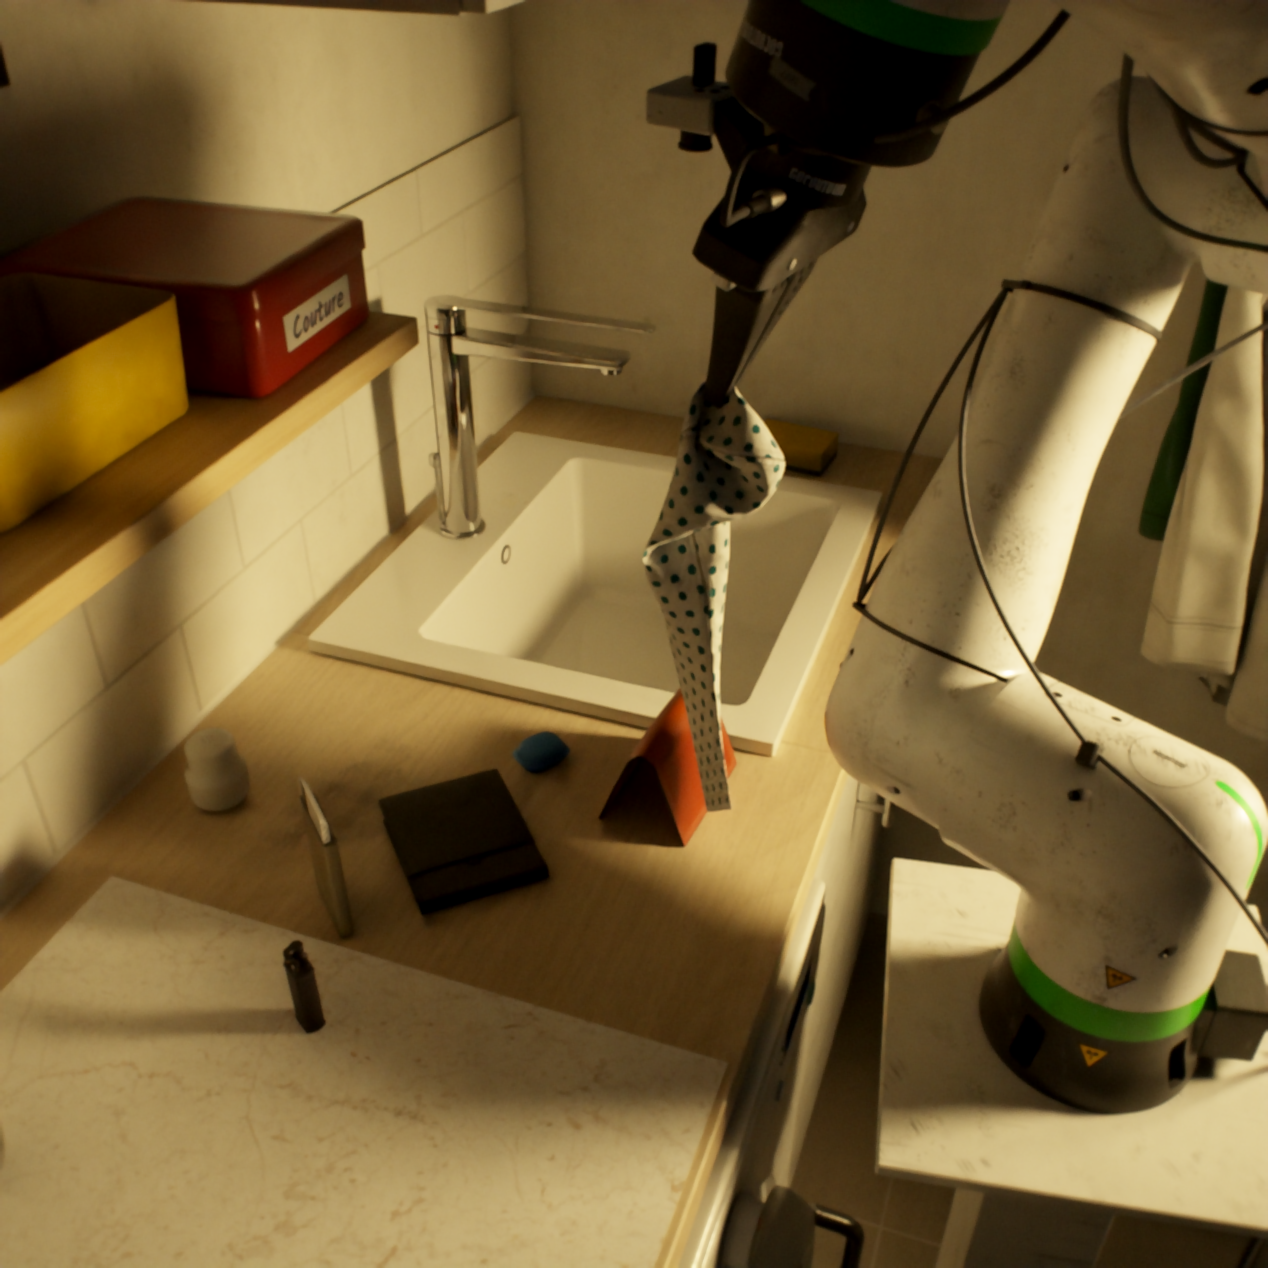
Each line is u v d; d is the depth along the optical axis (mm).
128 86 964
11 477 674
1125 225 812
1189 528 1265
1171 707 1718
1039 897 837
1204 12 389
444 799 1081
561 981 941
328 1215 787
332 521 1354
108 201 969
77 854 1046
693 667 774
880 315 1567
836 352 1613
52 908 997
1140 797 779
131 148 981
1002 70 1374
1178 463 1297
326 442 1312
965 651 864
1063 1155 848
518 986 937
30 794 1001
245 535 1210
